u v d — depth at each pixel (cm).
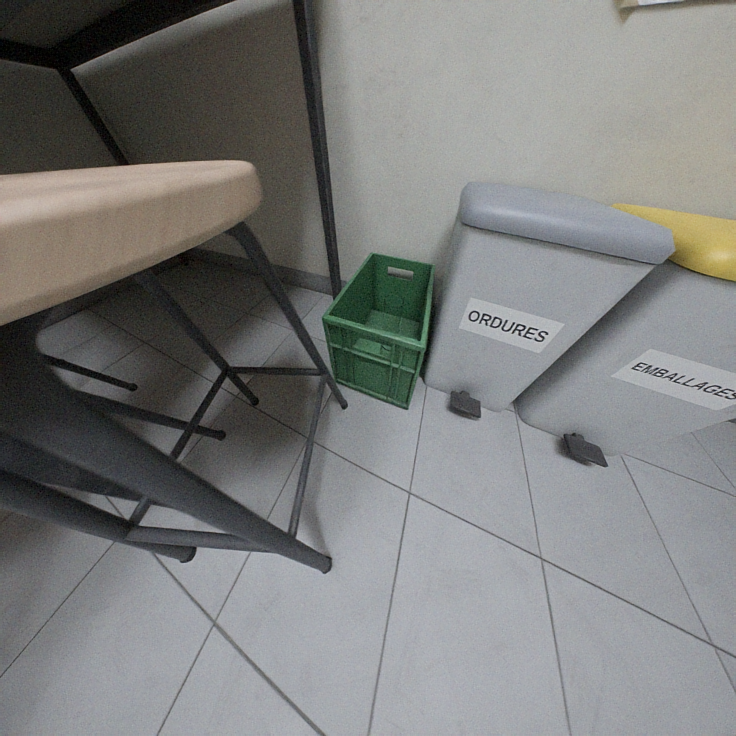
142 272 20.2
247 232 17.1
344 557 32.6
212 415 48.9
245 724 22.0
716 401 26.7
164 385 54.6
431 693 23.8
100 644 25.1
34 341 6.5
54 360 37.6
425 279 61.6
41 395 6.0
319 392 34.3
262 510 36.5
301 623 27.6
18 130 58.1
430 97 38.6
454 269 32.8
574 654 25.6
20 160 59.7
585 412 38.6
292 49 41.8
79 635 25.5
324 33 38.4
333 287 73.3
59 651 24.5
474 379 46.5
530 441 46.1
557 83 31.1
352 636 26.9
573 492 39.0
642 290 25.2
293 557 21.5
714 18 22.4
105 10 43.1
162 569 30.4
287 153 57.0
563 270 25.6
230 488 38.6
